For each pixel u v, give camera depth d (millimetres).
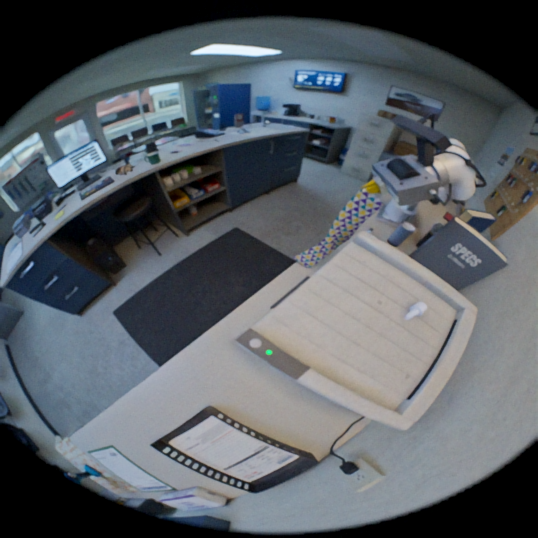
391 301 357
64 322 1208
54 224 670
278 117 2268
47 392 710
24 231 608
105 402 888
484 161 946
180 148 1124
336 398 234
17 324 1014
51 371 885
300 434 346
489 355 243
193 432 322
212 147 1109
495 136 643
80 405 783
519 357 153
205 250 1704
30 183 1465
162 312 1379
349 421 367
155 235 1797
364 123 1658
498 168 609
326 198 2229
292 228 1910
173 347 1244
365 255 413
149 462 214
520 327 202
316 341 312
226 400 396
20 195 1391
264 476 239
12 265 497
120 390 990
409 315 319
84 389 902
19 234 578
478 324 361
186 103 2713
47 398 660
